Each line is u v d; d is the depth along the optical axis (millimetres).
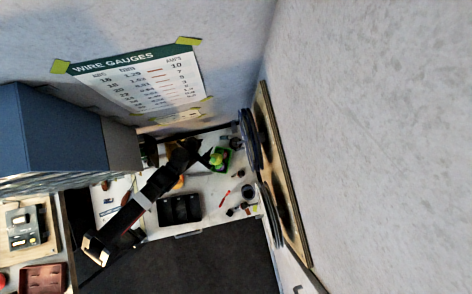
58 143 414
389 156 169
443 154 126
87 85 422
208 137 1049
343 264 309
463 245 128
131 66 394
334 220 304
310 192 379
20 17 254
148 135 912
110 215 1008
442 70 116
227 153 1001
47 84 392
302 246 477
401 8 131
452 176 124
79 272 1695
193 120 863
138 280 1693
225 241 1726
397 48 139
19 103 357
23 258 849
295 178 455
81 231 1573
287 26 306
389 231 191
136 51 359
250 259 1714
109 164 568
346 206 259
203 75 503
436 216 141
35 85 388
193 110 735
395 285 201
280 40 347
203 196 1022
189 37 357
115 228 611
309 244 467
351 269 287
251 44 422
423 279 166
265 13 343
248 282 1697
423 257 160
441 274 149
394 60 144
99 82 422
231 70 512
